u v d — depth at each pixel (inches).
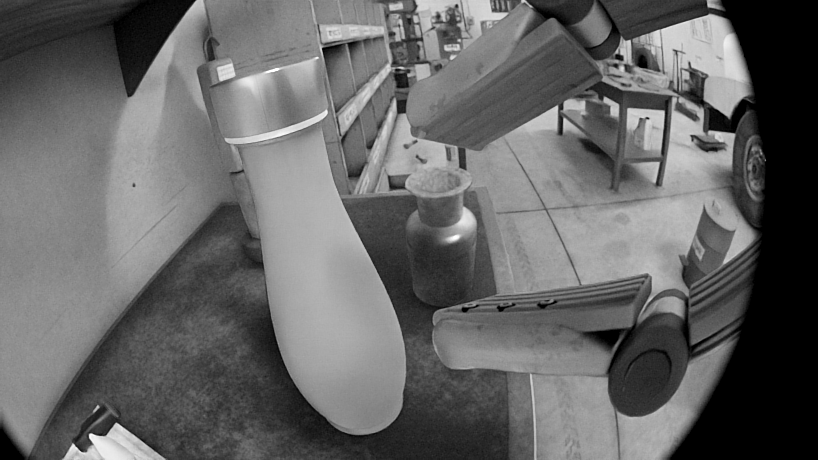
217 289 15.49
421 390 8.91
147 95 20.37
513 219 79.27
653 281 43.14
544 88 2.16
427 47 292.88
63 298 12.13
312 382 5.91
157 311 14.26
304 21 22.80
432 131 2.80
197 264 17.84
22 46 7.99
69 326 12.01
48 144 12.00
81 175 14.69
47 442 4.67
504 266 13.38
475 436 6.80
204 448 7.35
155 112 21.34
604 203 73.45
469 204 18.36
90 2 9.70
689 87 152.44
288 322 5.51
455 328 2.20
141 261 19.29
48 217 11.95
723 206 26.49
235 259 17.75
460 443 6.74
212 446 7.47
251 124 4.06
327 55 32.44
